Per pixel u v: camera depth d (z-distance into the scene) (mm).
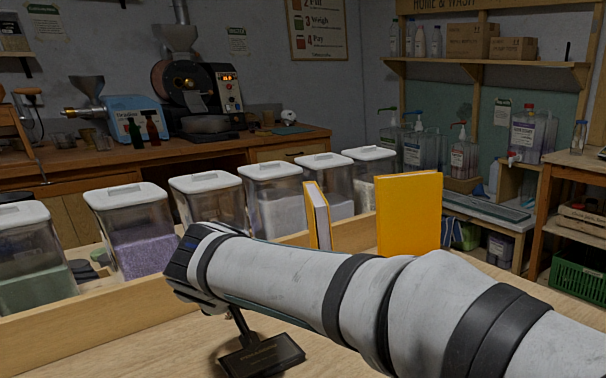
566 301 839
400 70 3275
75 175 2036
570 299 846
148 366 647
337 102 3618
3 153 2091
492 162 2973
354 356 676
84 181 2052
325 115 3580
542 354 180
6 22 2051
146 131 2374
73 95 2410
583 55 2327
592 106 2380
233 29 2867
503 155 2888
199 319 762
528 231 2970
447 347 196
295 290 270
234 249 337
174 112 2490
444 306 202
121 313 696
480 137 2979
